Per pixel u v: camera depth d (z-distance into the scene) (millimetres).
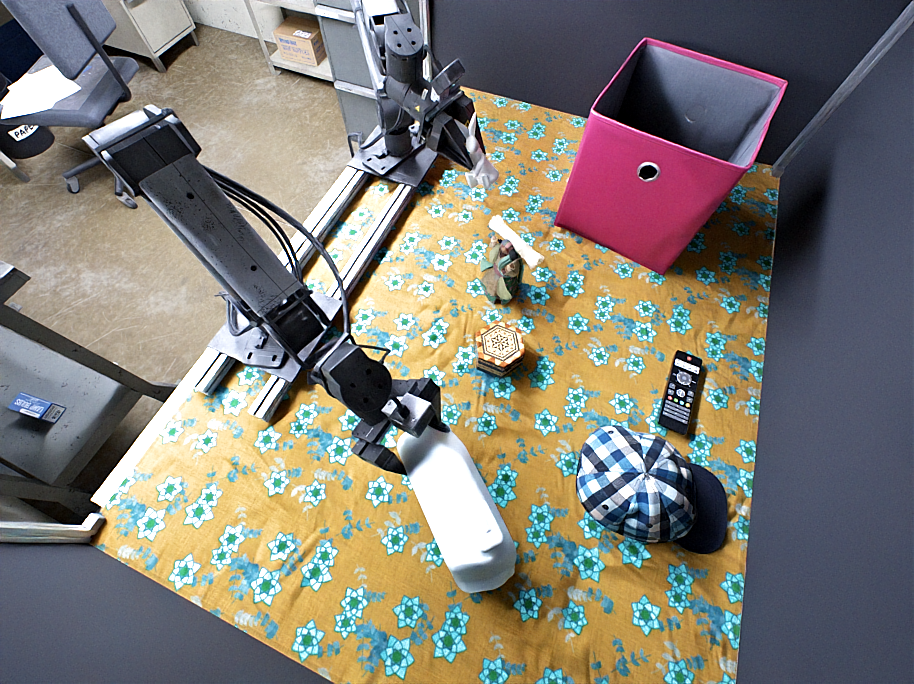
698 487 677
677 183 705
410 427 481
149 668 413
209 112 2480
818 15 780
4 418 1377
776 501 620
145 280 1922
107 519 665
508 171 1026
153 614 523
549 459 707
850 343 593
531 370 782
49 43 1509
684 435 725
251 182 2212
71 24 1586
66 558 562
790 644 508
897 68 722
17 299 1875
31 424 1367
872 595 435
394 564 635
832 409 581
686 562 636
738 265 893
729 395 759
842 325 622
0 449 1330
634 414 743
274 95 2554
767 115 721
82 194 2173
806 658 481
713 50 887
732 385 768
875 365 538
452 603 612
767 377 758
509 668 577
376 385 453
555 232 936
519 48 1037
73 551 594
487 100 1154
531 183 1007
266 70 2674
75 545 617
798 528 561
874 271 600
